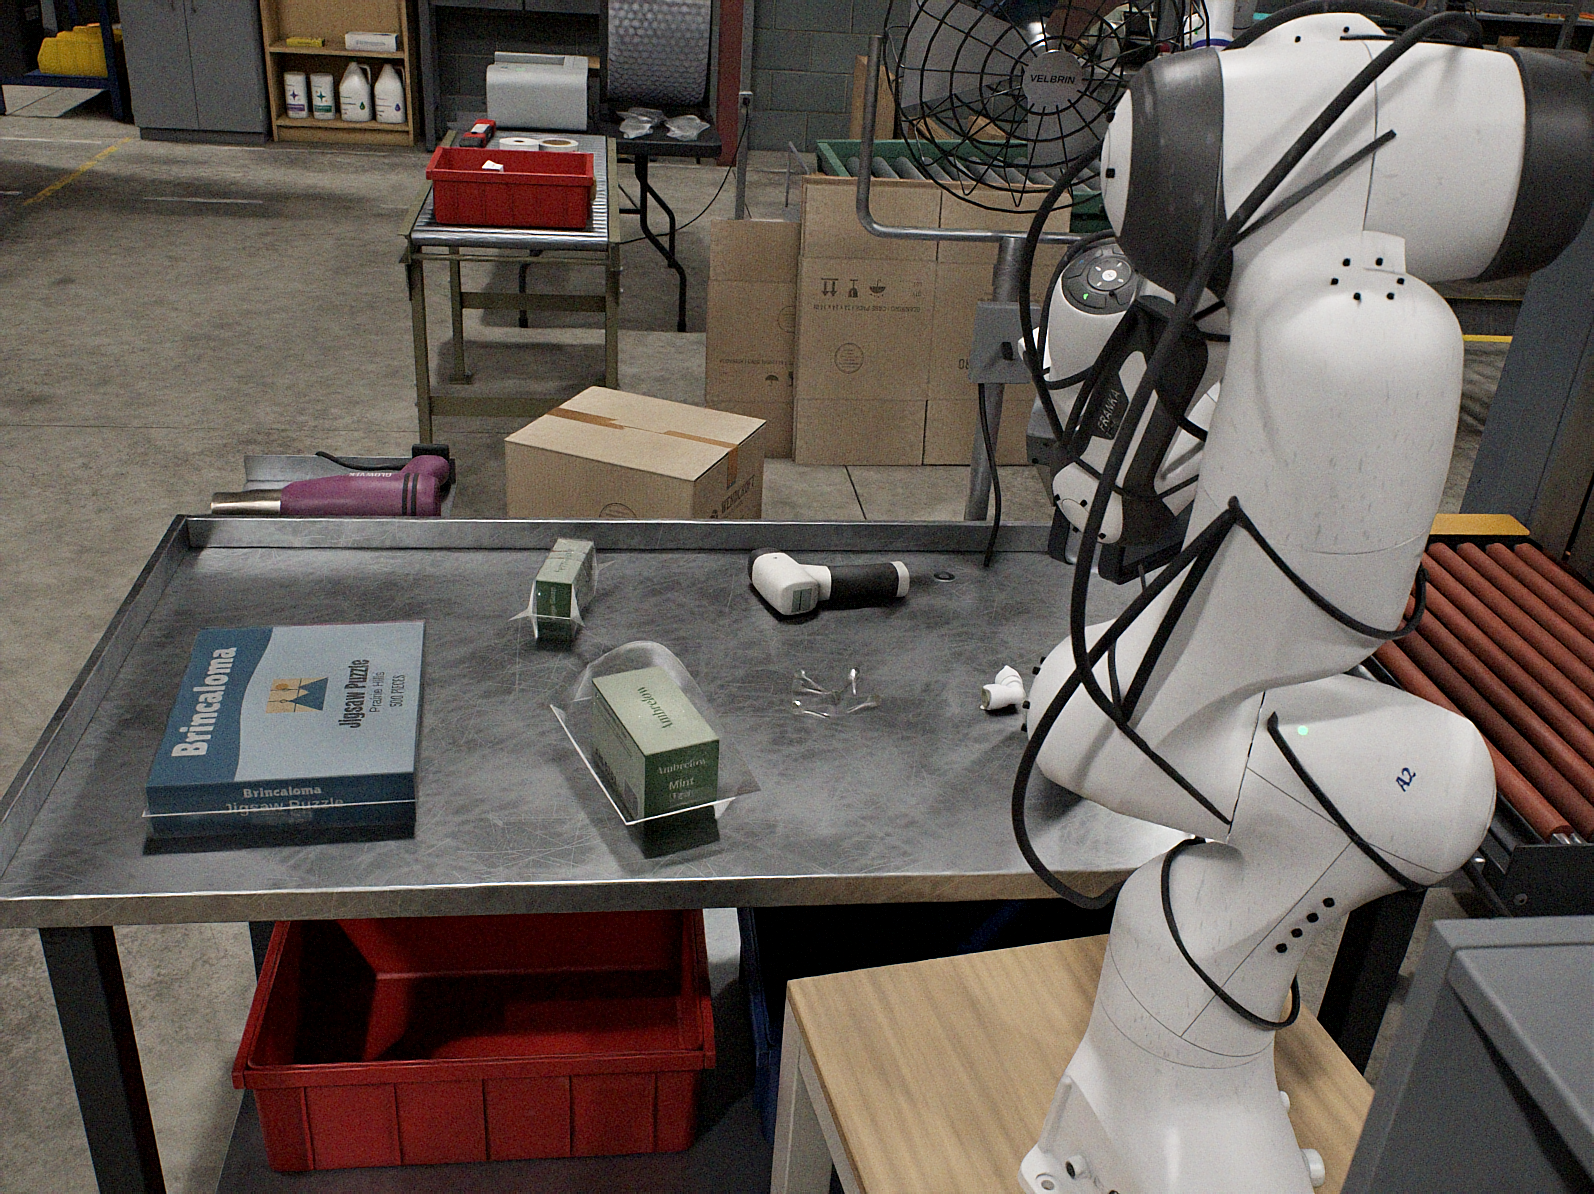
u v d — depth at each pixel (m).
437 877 1.112
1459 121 0.619
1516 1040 0.388
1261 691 0.730
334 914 1.103
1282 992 0.857
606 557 1.617
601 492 2.813
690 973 1.567
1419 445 0.625
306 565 1.553
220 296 4.915
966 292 3.833
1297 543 0.658
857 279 3.783
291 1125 1.411
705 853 1.160
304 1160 1.437
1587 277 1.717
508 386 4.320
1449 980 0.419
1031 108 1.455
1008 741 1.335
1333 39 0.717
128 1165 1.225
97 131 7.142
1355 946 1.299
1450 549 1.742
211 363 4.330
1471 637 1.547
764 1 7.460
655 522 1.626
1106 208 0.690
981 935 1.775
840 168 4.121
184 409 3.992
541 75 4.363
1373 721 0.766
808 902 1.153
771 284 3.786
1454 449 4.369
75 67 7.354
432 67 7.332
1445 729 0.767
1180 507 1.028
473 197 3.170
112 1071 1.174
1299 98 0.627
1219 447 0.673
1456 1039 0.436
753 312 3.806
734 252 3.745
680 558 1.627
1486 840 1.288
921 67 1.414
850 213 3.723
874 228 1.539
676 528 1.633
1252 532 0.667
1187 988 0.844
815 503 3.705
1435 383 0.612
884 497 3.768
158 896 1.076
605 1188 1.453
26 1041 1.952
